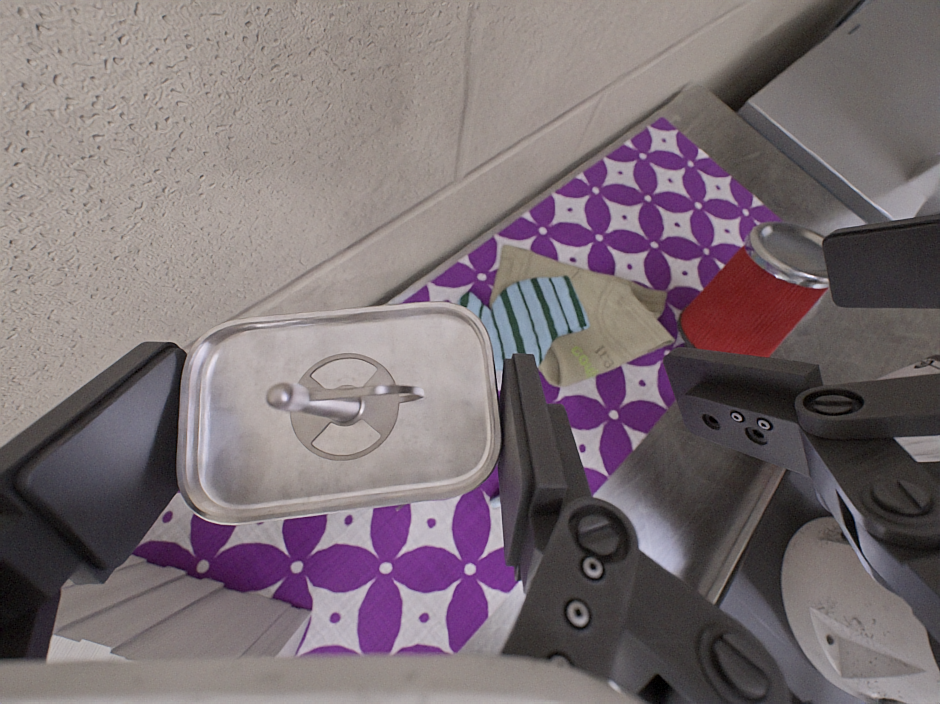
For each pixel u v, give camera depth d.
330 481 0.086
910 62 0.653
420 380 0.092
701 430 0.110
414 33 0.182
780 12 0.625
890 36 0.671
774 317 0.303
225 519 0.080
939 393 0.067
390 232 0.301
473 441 0.090
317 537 0.295
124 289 0.177
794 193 0.503
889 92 0.614
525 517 0.066
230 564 0.281
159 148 0.143
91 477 0.066
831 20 1.085
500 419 0.088
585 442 0.351
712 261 0.443
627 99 0.442
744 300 0.307
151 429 0.079
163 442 0.082
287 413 0.089
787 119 0.552
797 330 0.431
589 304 0.389
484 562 0.307
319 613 0.280
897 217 0.519
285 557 0.287
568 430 0.081
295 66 0.155
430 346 0.094
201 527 0.286
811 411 0.078
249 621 0.238
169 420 0.084
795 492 0.329
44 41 0.104
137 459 0.076
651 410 0.371
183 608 0.231
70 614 0.190
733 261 0.317
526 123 0.321
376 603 0.287
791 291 0.285
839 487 0.067
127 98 0.126
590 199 0.446
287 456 0.087
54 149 0.123
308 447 0.087
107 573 0.072
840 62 0.620
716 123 0.525
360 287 0.335
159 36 0.120
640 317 0.379
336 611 0.281
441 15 0.185
